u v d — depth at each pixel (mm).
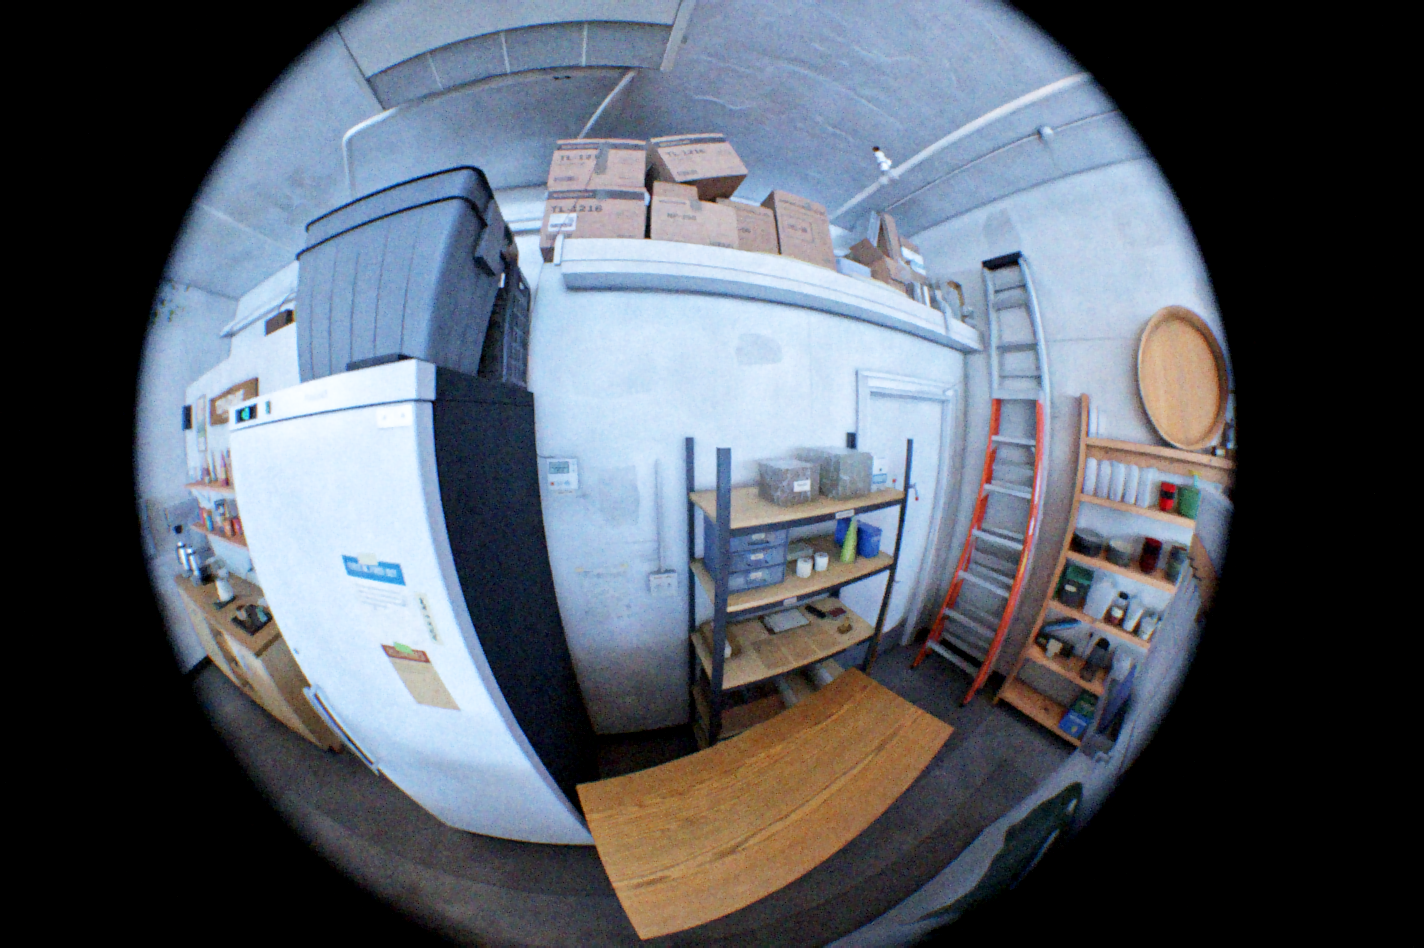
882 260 1441
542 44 366
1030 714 607
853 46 398
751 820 381
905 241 1705
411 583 335
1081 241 486
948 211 1372
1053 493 1023
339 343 362
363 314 371
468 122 750
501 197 1441
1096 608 494
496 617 523
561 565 1174
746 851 287
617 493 1200
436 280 414
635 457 1202
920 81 439
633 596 1262
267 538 220
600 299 1101
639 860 266
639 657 1305
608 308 1113
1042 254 822
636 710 1342
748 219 1308
